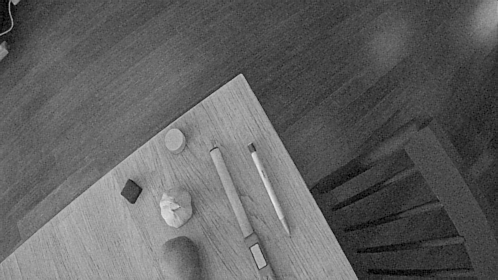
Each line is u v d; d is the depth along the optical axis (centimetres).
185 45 131.5
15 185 114.0
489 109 128.0
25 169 116.1
